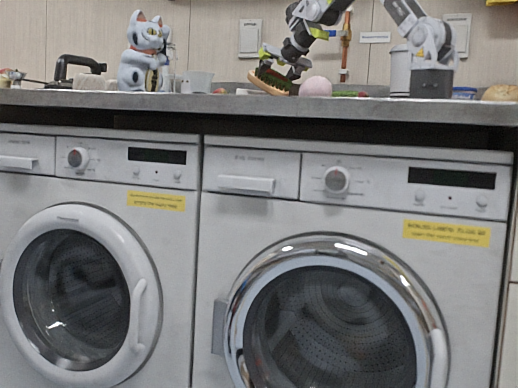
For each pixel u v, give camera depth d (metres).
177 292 1.136
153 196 1.139
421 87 0.976
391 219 0.963
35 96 1.167
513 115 0.832
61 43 1.877
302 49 1.325
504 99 1.096
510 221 0.912
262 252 1.065
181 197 1.115
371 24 1.492
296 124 1.591
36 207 1.258
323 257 0.966
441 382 0.868
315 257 0.972
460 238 0.923
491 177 0.894
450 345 0.943
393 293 0.927
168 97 1.048
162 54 1.193
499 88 1.118
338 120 1.152
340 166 0.986
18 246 1.227
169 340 1.153
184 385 1.148
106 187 1.182
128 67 1.139
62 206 1.195
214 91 1.503
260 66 1.387
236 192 1.066
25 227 1.217
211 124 1.692
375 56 1.494
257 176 1.046
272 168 1.034
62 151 1.213
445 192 0.923
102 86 1.183
